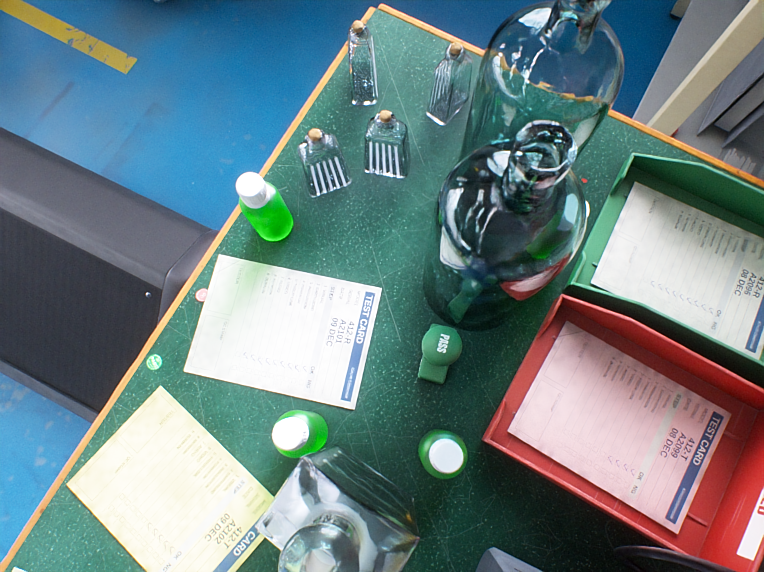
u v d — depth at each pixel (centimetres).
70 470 43.8
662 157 46.2
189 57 134.3
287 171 49.9
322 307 46.7
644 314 42.8
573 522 42.2
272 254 48.0
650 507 41.8
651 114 101.3
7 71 134.3
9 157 92.7
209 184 125.9
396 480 43.2
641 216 47.6
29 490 110.1
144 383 45.4
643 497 42.0
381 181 49.5
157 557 42.1
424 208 48.8
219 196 125.1
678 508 41.7
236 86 132.0
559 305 46.0
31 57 135.1
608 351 44.8
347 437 44.1
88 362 98.7
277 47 134.5
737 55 58.3
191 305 47.0
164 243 87.8
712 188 46.1
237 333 46.3
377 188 49.3
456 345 38.9
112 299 90.7
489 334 45.9
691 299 45.7
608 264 46.6
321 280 47.3
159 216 90.6
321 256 47.9
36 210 88.1
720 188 45.6
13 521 108.7
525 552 41.8
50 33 136.7
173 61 134.1
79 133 129.7
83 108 131.3
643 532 37.8
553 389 44.1
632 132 50.2
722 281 46.1
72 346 98.3
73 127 130.1
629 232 47.2
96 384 100.3
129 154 128.1
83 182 92.1
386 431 44.2
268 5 137.6
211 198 125.0
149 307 88.9
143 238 87.7
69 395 104.0
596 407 43.7
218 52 134.5
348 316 46.5
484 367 45.3
